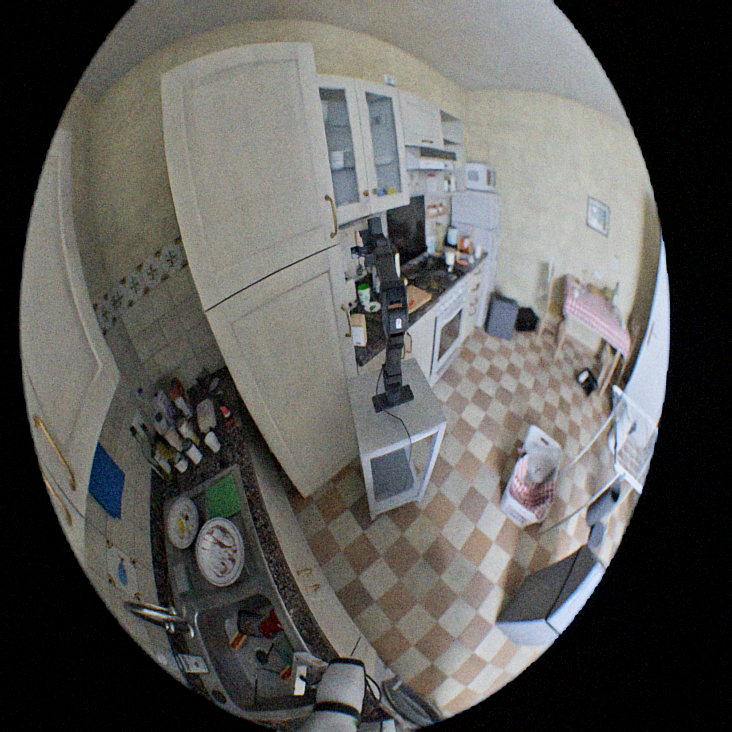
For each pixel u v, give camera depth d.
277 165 0.601
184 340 1.022
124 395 0.571
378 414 0.844
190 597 0.248
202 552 0.378
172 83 0.267
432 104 1.192
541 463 0.897
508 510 0.839
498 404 1.557
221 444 0.784
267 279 0.709
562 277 1.624
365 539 1.077
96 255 0.458
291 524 0.943
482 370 1.912
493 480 1.096
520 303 2.396
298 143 0.613
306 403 0.993
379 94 0.945
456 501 1.104
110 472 0.261
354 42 0.965
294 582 0.392
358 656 0.301
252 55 0.386
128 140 0.434
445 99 1.676
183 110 0.343
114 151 0.384
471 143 2.194
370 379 1.001
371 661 0.303
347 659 0.142
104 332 0.499
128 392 0.616
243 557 0.403
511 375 1.730
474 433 1.450
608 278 0.864
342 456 1.336
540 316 2.108
